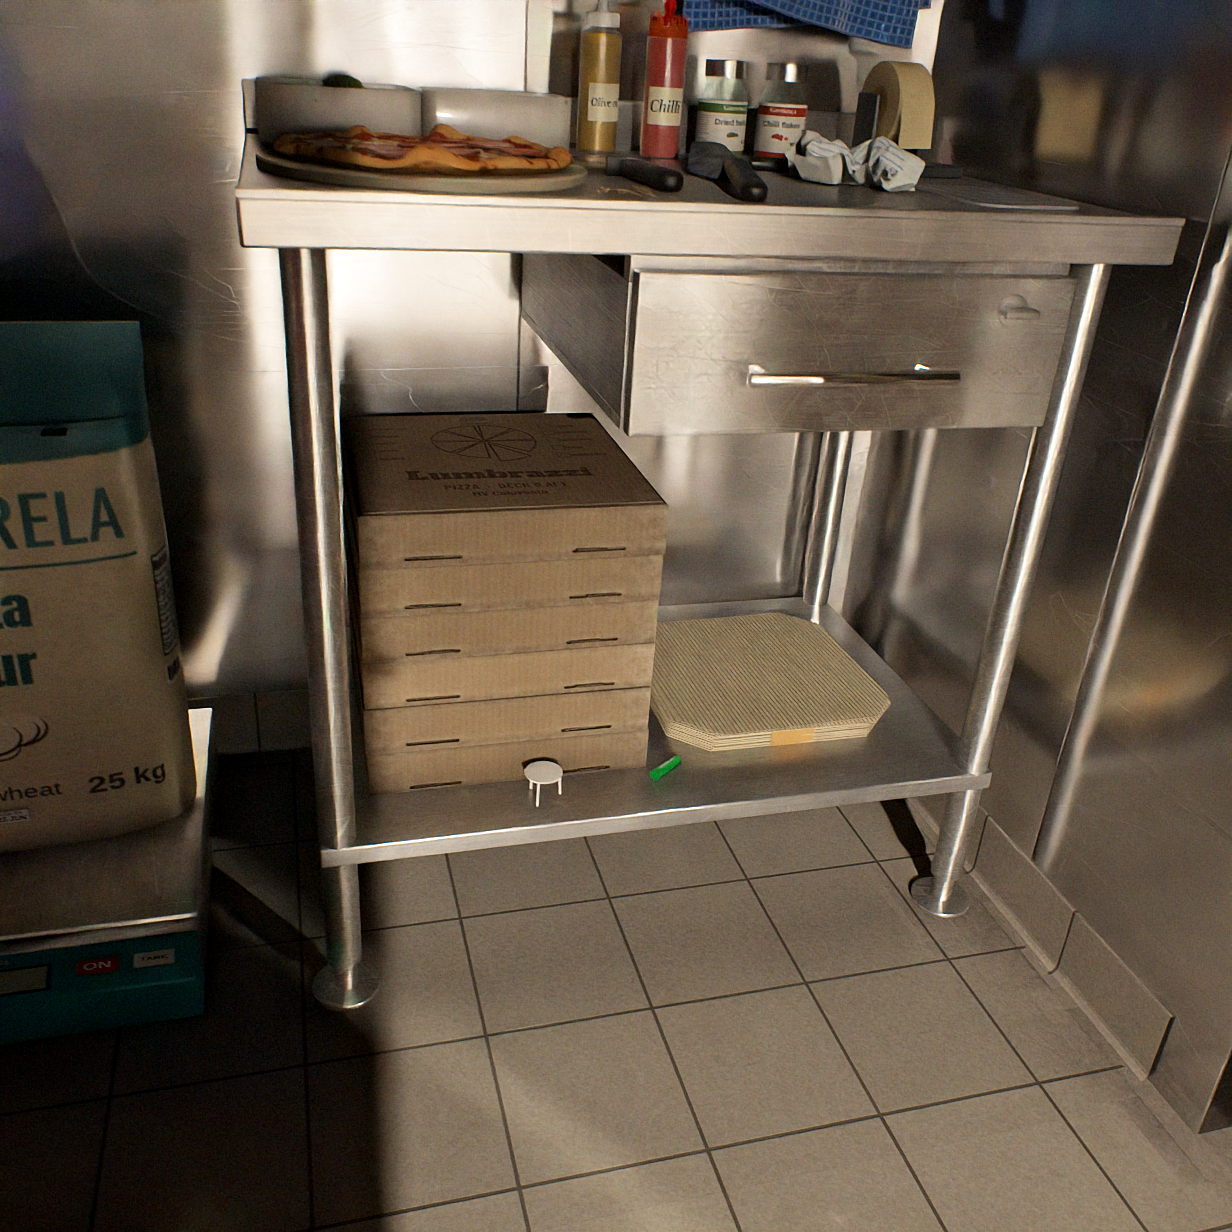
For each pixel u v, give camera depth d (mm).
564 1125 1207
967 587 1602
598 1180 1152
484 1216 1109
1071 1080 1304
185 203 1427
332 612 1123
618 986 1391
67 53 1325
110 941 1283
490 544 1233
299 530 1087
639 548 1283
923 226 1062
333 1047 1281
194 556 1632
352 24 1388
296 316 990
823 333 1106
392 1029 1309
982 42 1485
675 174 1093
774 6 1422
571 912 1503
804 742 1501
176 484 1580
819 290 1085
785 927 1503
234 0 1345
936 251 1077
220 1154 1151
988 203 1167
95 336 1221
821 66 1559
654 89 1399
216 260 1466
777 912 1529
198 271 1466
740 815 1383
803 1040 1332
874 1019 1369
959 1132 1231
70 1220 1079
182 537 1615
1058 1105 1271
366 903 1494
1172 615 1227
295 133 1236
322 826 1239
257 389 1552
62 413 1201
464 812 1321
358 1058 1269
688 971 1421
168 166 1404
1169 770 1247
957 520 1615
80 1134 1162
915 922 1528
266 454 1595
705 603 1861
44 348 1210
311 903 1488
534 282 1448
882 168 1251
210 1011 1316
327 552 1093
